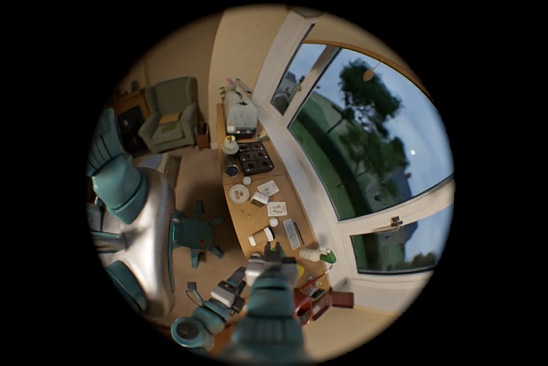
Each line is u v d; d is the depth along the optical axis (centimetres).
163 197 15.5
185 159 110.9
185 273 55.9
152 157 59.6
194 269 63.4
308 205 55.1
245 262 89.6
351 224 41.0
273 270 12.5
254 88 71.3
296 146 69.1
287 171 60.8
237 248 94.2
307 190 60.0
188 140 98.9
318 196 61.1
